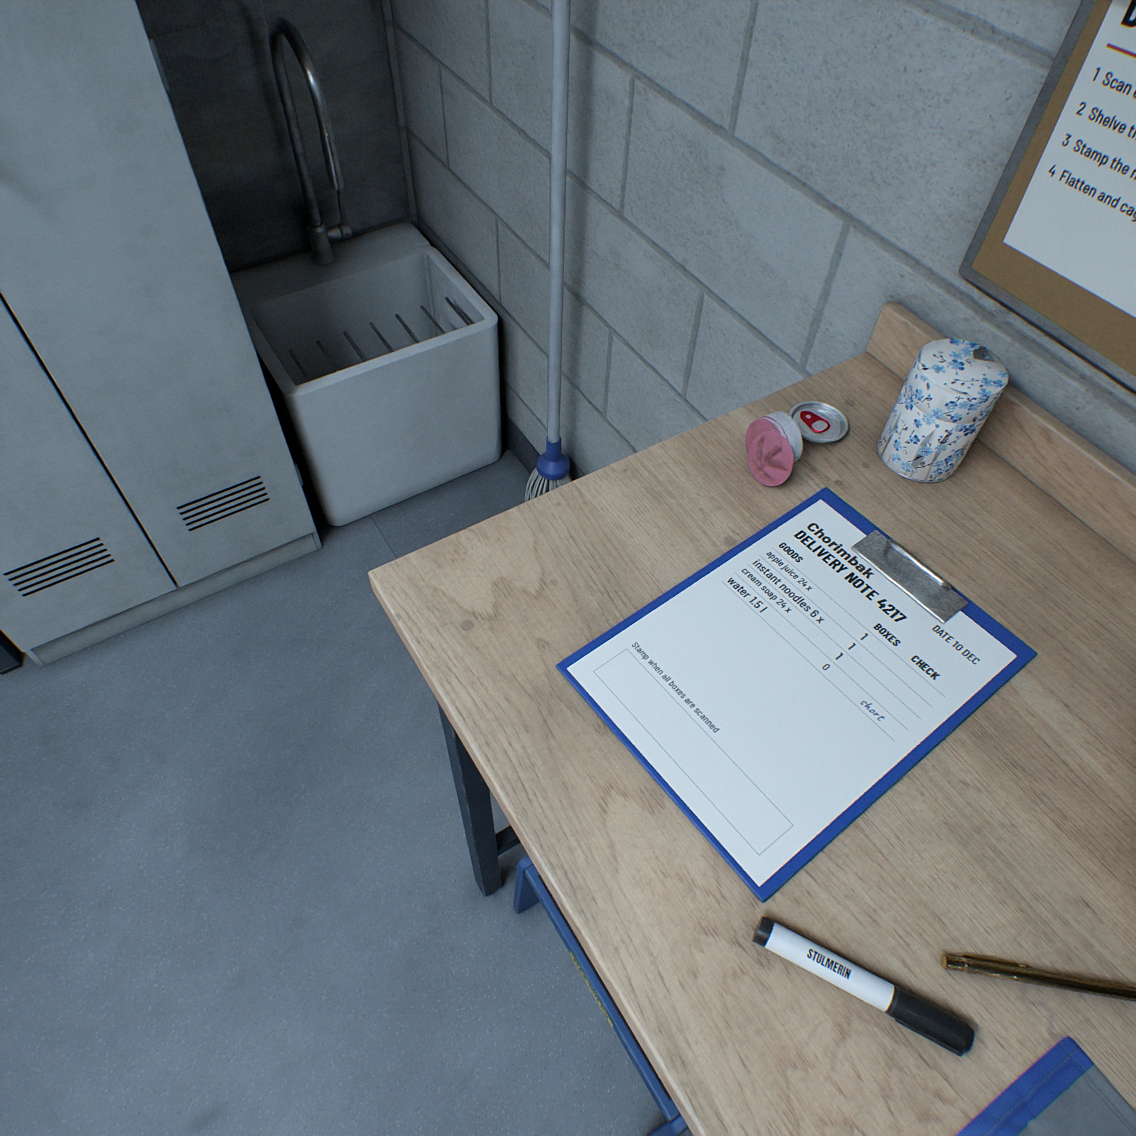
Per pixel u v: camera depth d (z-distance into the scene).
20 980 1.320
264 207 1.733
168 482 1.488
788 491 0.773
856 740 0.618
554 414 1.575
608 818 0.582
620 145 1.154
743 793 0.591
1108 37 0.583
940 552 0.734
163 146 1.107
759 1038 0.503
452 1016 1.306
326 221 1.827
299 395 1.569
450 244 1.841
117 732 1.578
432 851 1.459
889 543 0.713
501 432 1.976
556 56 1.076
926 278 0.817
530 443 1.929
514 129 1.387
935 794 0.599
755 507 0.760
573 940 1.166
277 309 1.763
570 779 0.599
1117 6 0.571
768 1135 0.474
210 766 1.542
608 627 0.678
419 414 1.771
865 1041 0.504
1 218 1.065
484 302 1.752
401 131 1.783
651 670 0.649
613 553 0.724
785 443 0.746
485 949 1.365
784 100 0.876
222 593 1.775
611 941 0.534
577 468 1.754
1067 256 0.671
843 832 0.581
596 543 0.730
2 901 1.391
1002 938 0.541
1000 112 0.688
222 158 1.622
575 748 0.613
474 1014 1.308
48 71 0.985
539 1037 1.291
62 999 1.306
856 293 0.901
